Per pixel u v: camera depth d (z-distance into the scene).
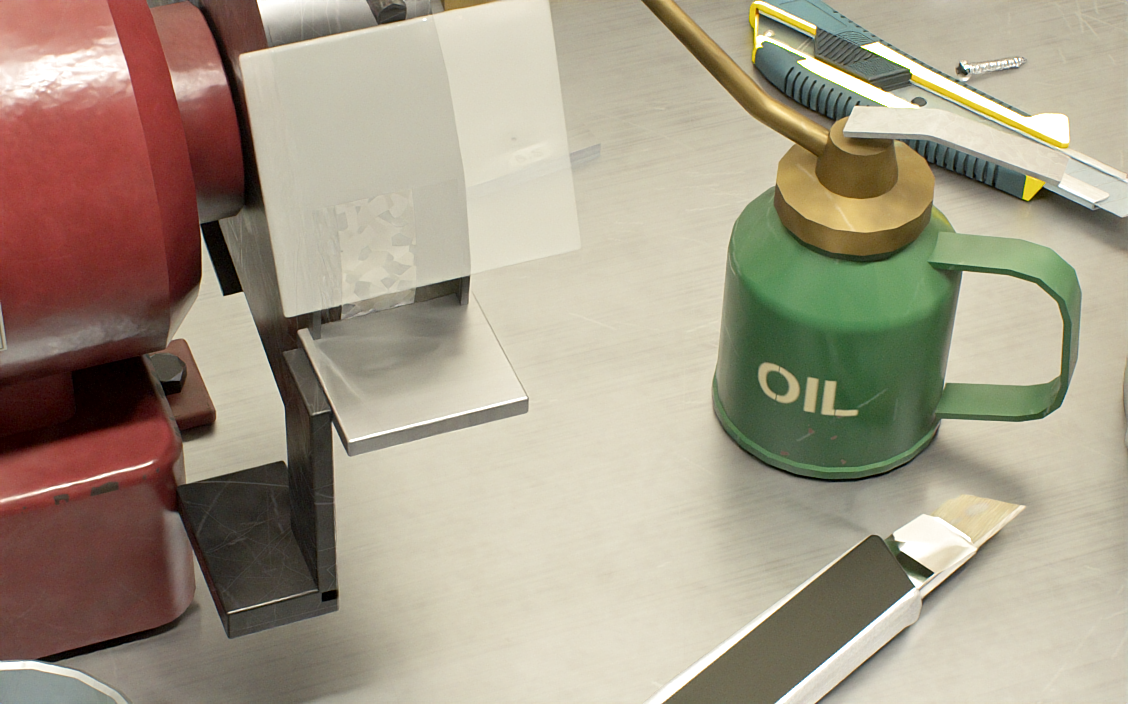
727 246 0.968
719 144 1.005
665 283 0.955
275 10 0.722
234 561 0.790
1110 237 0.976
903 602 0.837
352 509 0.880
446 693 0.831
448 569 0.864
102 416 0.808
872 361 0.858
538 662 0.840
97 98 0.733
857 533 0.878
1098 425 0.913
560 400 0.915
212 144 0.774
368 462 0.894
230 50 0.767
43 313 0.747
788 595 0.838
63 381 0.796
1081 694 0.836
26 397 0.795
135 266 0.748
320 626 0.847
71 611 0.822
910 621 0.844
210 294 0.946
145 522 0.808
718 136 1.008
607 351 0.931
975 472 0.897
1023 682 0.839
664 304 0.948
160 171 0.742
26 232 0.732
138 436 0.803
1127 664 0.844
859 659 0.831
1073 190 0.977
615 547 0.872
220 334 0.933
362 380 0.746
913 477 0.895
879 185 0.842
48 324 0.751
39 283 0.741
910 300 0.851
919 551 0.859
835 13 1.038
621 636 0.847
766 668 0.818
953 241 0.861
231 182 0.783
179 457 0.805
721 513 0.883
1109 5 1.066
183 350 0.919
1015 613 0.857
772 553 0.872
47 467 0.794
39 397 0.797
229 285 0.872
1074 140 1.011
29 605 0.814
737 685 0.813
